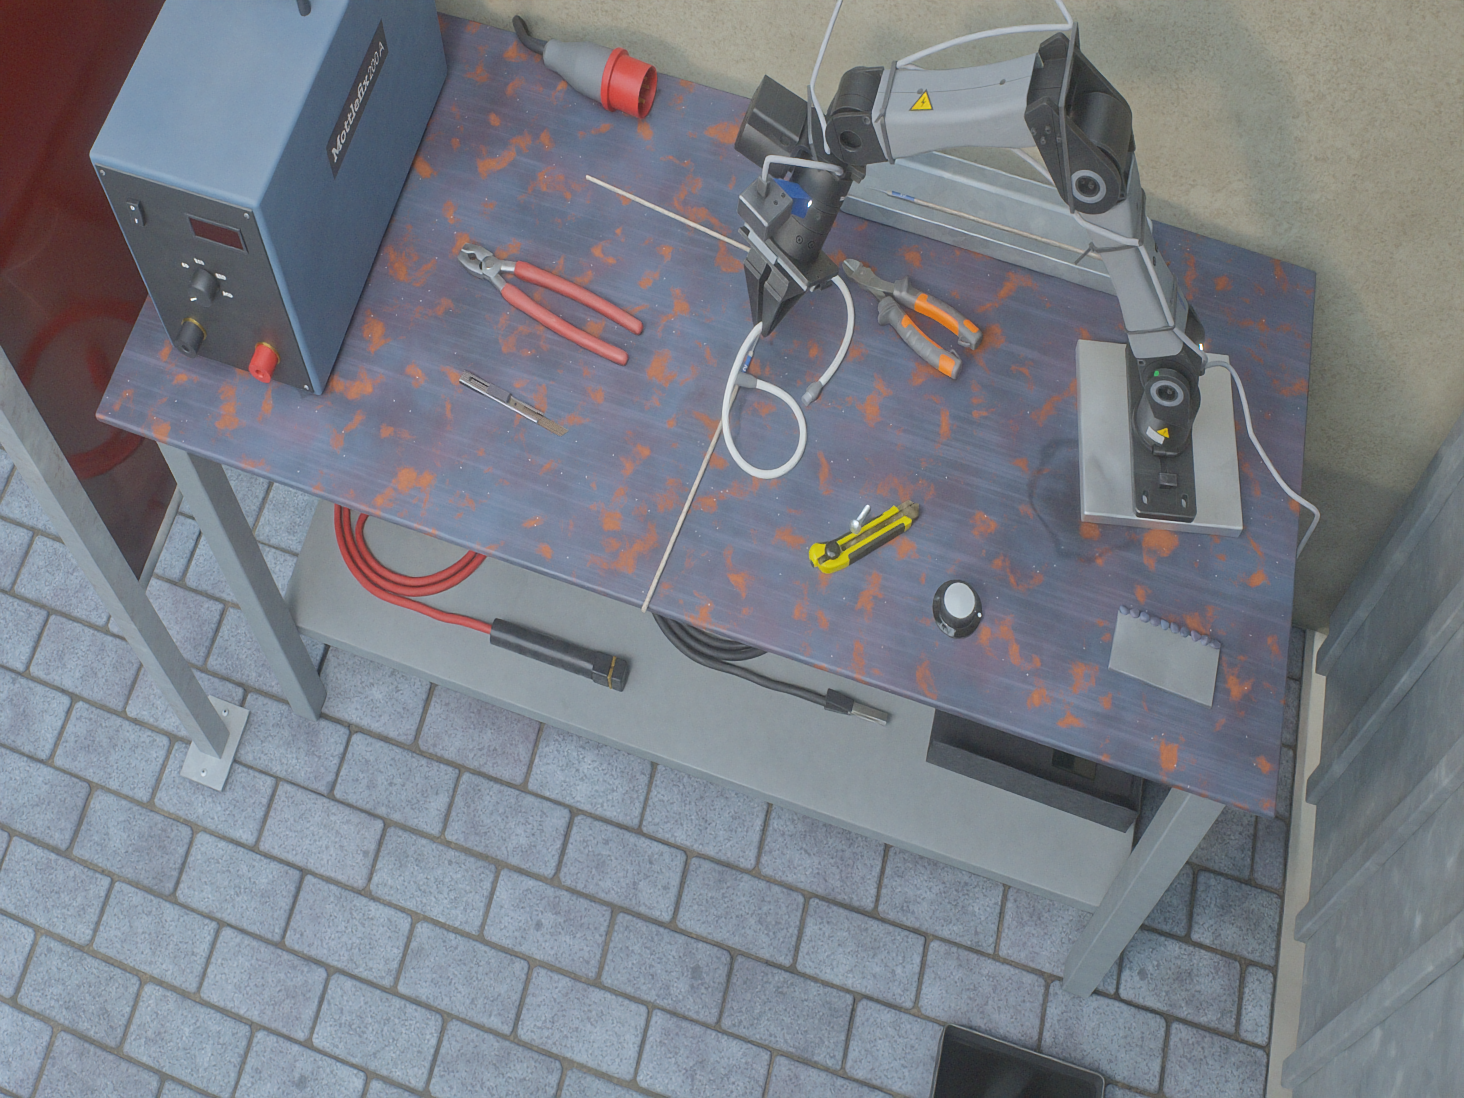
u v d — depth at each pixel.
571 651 2.217
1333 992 2.065
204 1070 2.195
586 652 2.219
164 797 2.363
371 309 1.765
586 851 2.341
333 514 2.339
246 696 2.440
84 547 1.856
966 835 2.149
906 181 1.845
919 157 1.845
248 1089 2.184
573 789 2.381
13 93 1.606
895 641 1.606
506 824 2.357
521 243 1.805
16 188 1.647
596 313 1.766
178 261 1.569
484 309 1.766
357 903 2.301
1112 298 1.786
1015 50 1.790
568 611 2.280
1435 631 1.891
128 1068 2.192
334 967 2.267
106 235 1.855
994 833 2.151
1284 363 1.754
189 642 2.470
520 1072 2.206
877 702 2.229
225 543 1.974
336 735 2.410
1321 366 2.024
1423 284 1.850
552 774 2.390
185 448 1.691
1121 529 1.663
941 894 2.322
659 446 1.696
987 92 1.403
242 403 1.711
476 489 1.671
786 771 2.184
